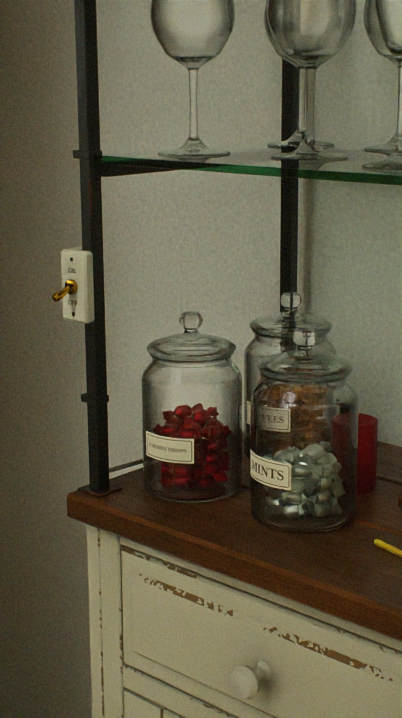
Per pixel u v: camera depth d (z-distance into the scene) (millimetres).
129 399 1718
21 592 1986
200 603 1146
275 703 1099
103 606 1256
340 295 1426
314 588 1025
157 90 1571
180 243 1592
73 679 1929
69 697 1945
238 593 1115
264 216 1485
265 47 1437
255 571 1069
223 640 1131
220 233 1540
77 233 1730
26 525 1943
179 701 1200
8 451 1941
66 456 1840
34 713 2021
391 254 1366
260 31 1438
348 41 1355
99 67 1638
